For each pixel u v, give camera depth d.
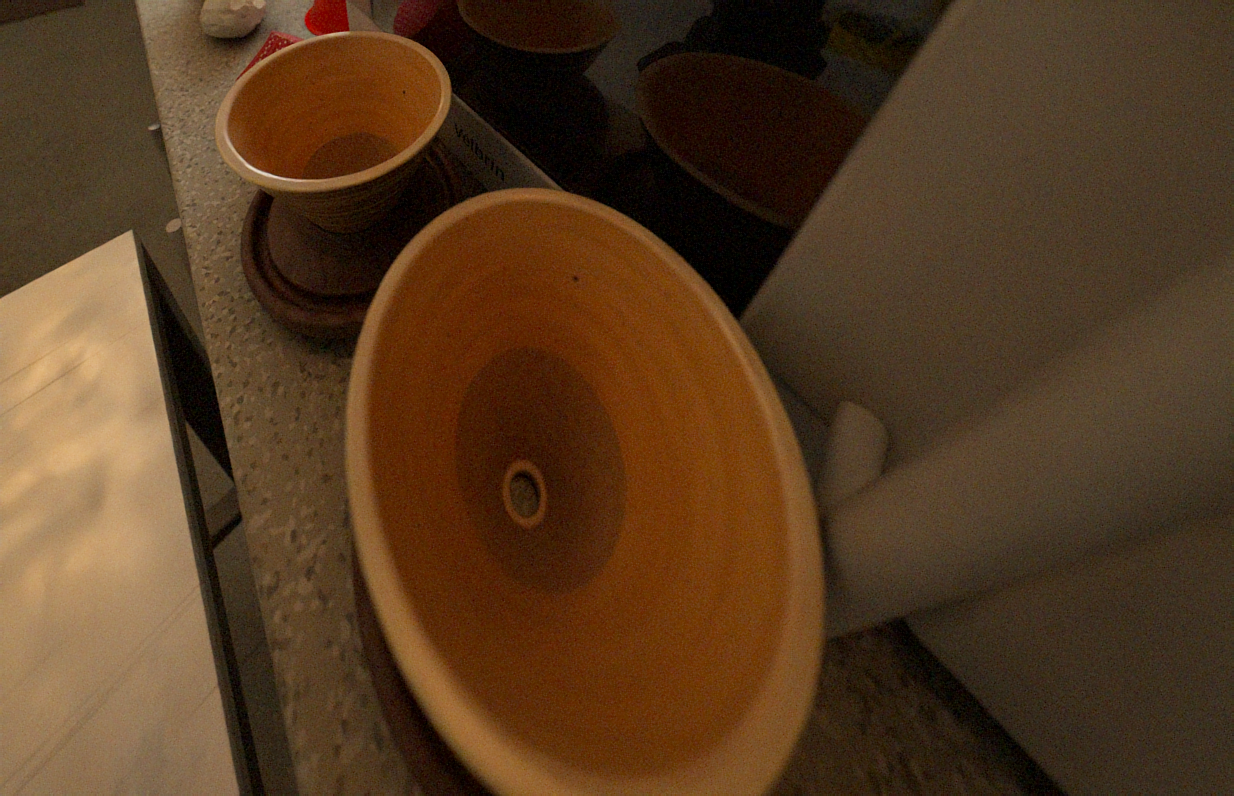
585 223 0.130
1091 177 0.066
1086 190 0.067
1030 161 0.070
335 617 0.120
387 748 0.104
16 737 0.170
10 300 0.309
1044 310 0.074
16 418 0.253
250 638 0.604
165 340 0.322
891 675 0.114
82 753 0.167
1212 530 0.067
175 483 0.231
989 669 0.098
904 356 0.093
